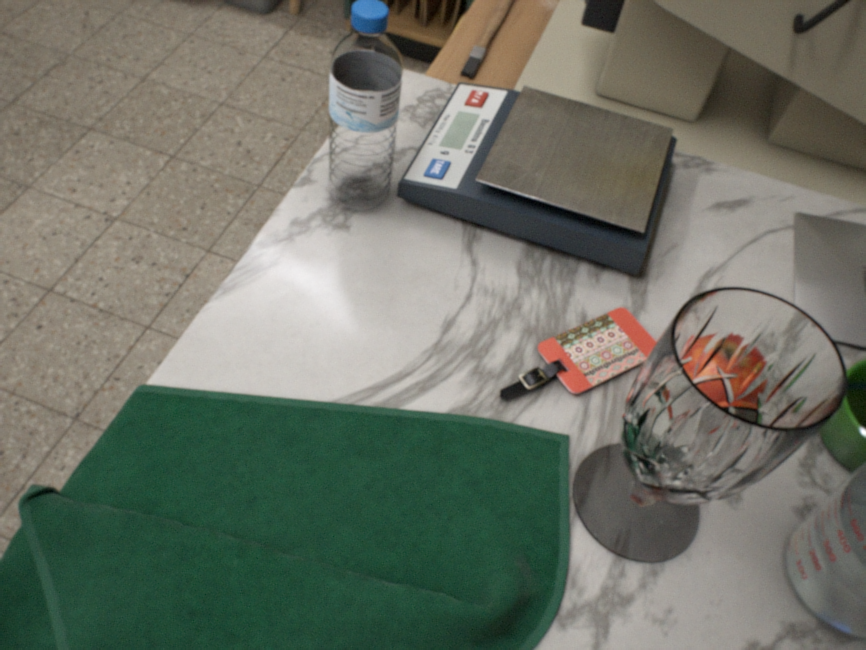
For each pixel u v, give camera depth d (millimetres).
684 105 820
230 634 426
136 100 2058
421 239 633
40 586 434
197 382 533
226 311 572
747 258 647
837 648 454
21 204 1797
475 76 910
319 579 438
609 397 551
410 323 578
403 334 571
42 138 1940
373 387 541
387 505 485
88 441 1442
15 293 1639
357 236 629
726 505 506
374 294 593
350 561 461
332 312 579
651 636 450
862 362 529
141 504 474
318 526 473
